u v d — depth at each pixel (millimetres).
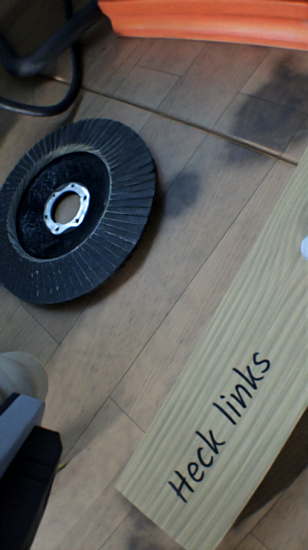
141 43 212
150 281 162
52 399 168
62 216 198
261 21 159
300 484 115
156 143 183
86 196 189
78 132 197
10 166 233
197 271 154
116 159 176
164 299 157
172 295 156
